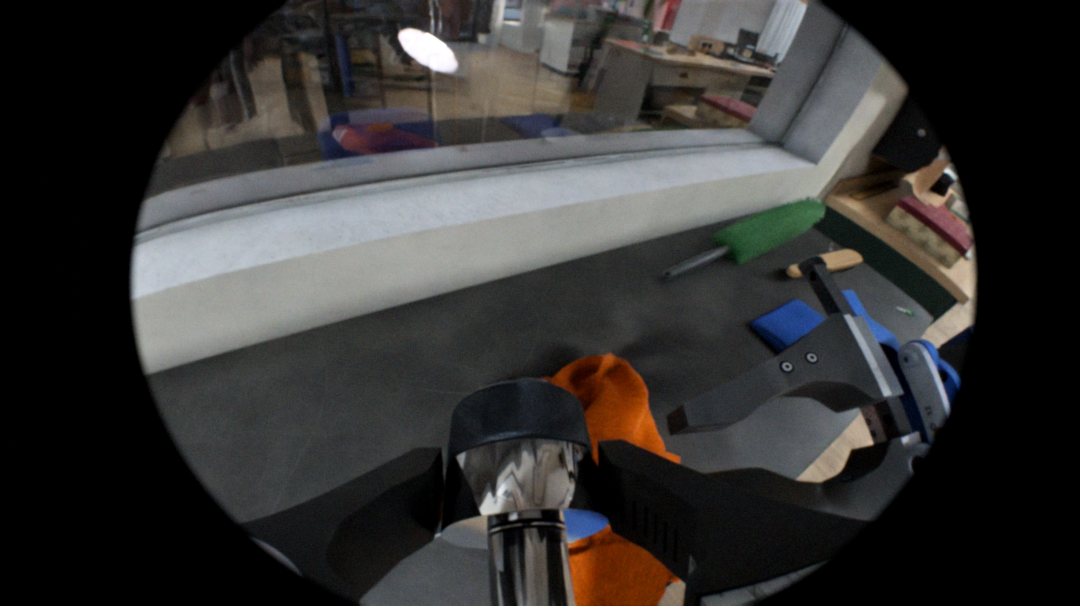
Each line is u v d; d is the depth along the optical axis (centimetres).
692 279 61.6
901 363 12.4
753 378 12.6
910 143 84.6
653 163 64.8
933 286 84.7
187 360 36.8
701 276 62.6
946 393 10.8
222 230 36.3
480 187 49.8
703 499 7.7
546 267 58.4
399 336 44.7
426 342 44.7
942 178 130.2
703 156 71.7
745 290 61.6
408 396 39.2
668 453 38.2
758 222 66.8
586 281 57.3
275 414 34.9
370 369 40.8
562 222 52.3
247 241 35.7
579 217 53.4
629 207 57.7
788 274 63.9
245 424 33.4
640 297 56.4
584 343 48.2
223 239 35.3
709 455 39.0
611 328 50.9
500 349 45.6
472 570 28.0
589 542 30.3
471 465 10.3
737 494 7.8
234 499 27.7
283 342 41.3
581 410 13.4
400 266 43.6
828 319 13.9
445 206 45.3
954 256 81.2
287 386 37.4
